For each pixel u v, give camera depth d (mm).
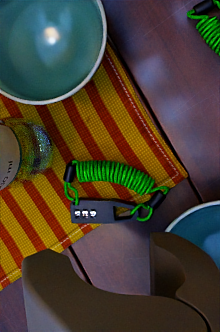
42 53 411
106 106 420
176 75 407
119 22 413
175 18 404
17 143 339
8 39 399
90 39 392
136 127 416
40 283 202
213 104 403
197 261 212
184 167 412
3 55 395
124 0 411
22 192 441
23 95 377
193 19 401
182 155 411
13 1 385
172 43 406
